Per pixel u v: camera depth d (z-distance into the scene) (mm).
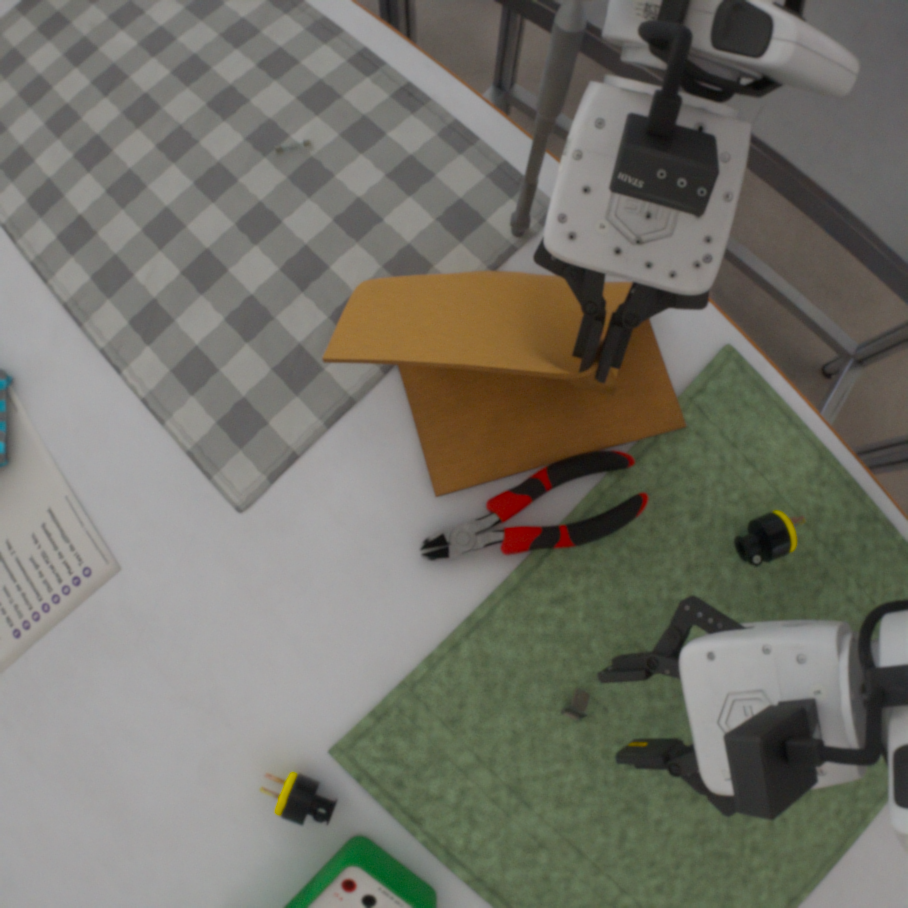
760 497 474
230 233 503
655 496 473
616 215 314
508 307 425
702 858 434
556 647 457
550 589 463
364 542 471
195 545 469
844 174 579
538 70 1475
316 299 495
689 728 449
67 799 439
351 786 446
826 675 293
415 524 473
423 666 455
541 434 479
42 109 522
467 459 474
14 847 431
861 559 468
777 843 436
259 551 469
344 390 485
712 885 431
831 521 472
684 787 443
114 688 452
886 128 590
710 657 342
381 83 524
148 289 495
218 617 462
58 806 438
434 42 1485
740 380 486
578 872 433
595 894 431
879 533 471
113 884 430
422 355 384
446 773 444
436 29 1491
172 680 454
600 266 331
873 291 1407
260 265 499
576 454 477
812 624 315
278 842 438
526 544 453
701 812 440
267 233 503
